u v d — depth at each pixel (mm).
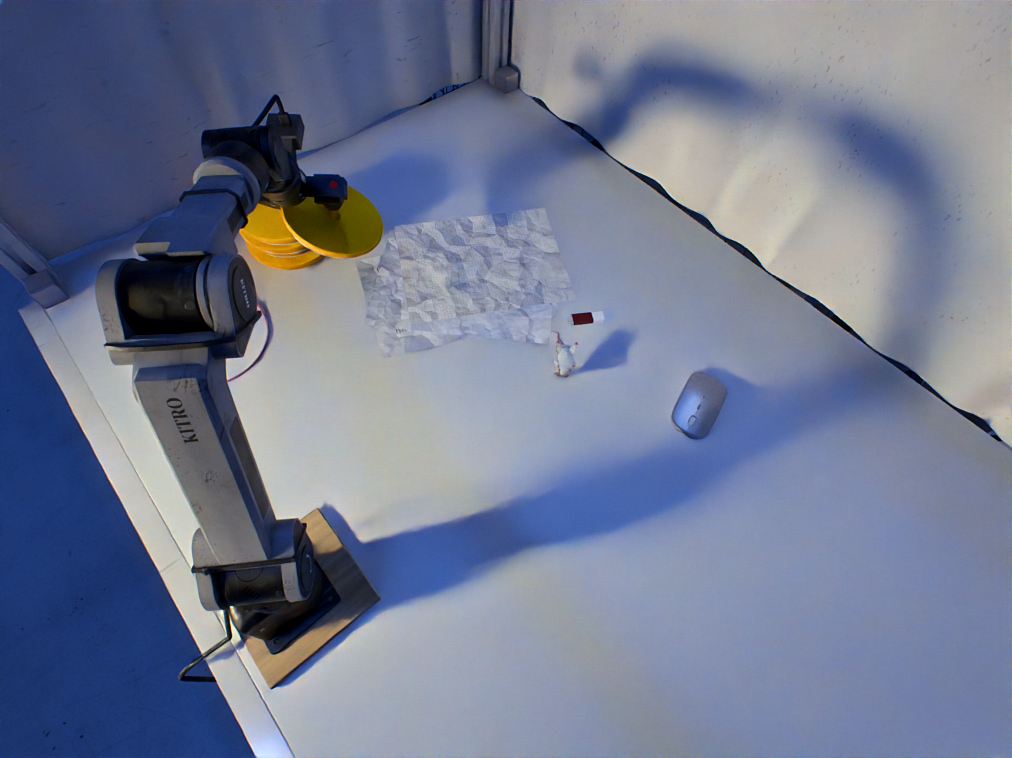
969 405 822
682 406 793
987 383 781
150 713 1263
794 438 795
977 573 710
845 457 784
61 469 1538
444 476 739
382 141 1081
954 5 594
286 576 514
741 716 615
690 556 702
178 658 1320
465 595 664
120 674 1298
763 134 839
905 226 760
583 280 926
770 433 797
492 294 898
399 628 642
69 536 1449
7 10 660
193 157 917
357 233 823
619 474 753
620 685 624
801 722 616
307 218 793
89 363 798
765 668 641
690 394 799
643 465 762
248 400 781
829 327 902
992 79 605
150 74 797
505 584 673
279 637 620
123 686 1287
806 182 831
